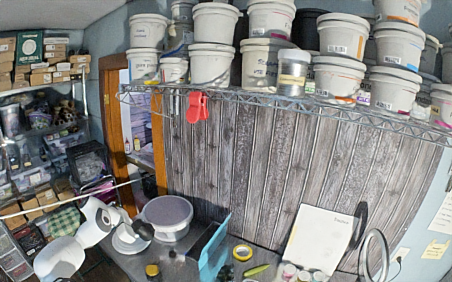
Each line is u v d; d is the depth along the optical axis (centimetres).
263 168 91.7
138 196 187.2
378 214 70.4
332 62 37.4
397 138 60.3
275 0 42.0
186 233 108.3
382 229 70.6
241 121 90.4
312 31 51.2
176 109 106.6
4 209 75.2
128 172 189.8
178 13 72.7
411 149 58.1
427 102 39.5
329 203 80.7
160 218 98.8
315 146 77.5
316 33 51.1
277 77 44.5
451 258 51.3
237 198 104.3
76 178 124.9
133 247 88.7
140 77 68.3
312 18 49.6
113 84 151.4
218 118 95.7
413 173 59.3
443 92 27.6
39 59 93.9
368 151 67.4
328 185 79.0
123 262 79.5
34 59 89.6
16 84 78.9
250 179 96.9
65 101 133.4
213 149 102.3
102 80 140.7
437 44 34.0
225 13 46.9
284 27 46.5
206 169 108.6
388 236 69.6
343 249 78.5
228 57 53.9
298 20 52.9
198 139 105.4
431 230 57.8
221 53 50.9
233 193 104.5
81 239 51.3
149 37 63.9
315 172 80.4
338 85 38.7
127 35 113.9
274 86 50.3
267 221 99.2
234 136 94.3
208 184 111.2
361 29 33.0
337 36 35.7
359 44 35.0
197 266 83.5
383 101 34.9
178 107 106.3
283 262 93.5
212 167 106.1
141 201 181.7
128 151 181.6
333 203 79.8
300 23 52.6
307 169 81.7
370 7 51.4
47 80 104.7
